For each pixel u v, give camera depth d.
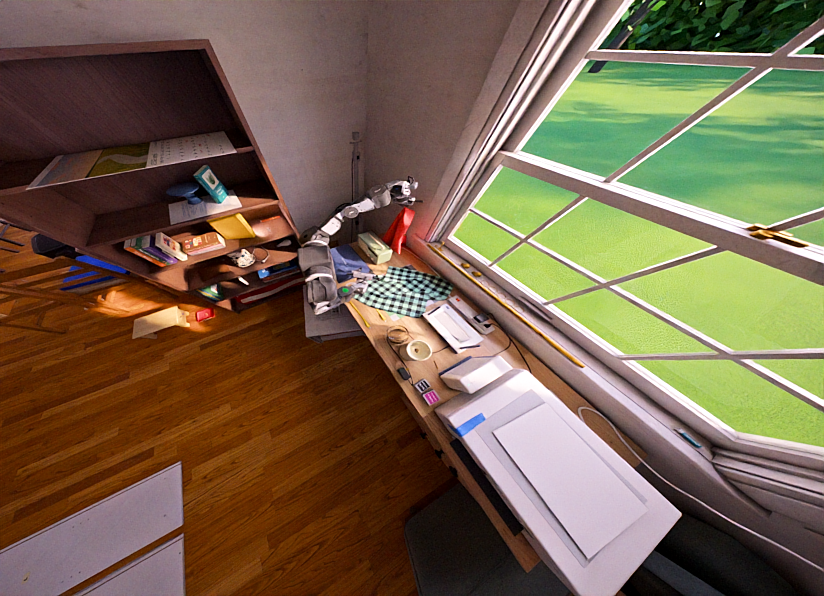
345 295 0.886
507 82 0.512
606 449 0.581
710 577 0.558
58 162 0.673
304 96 0.890
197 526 1.026
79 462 1.195
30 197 0.697
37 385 1.472
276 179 1.167
